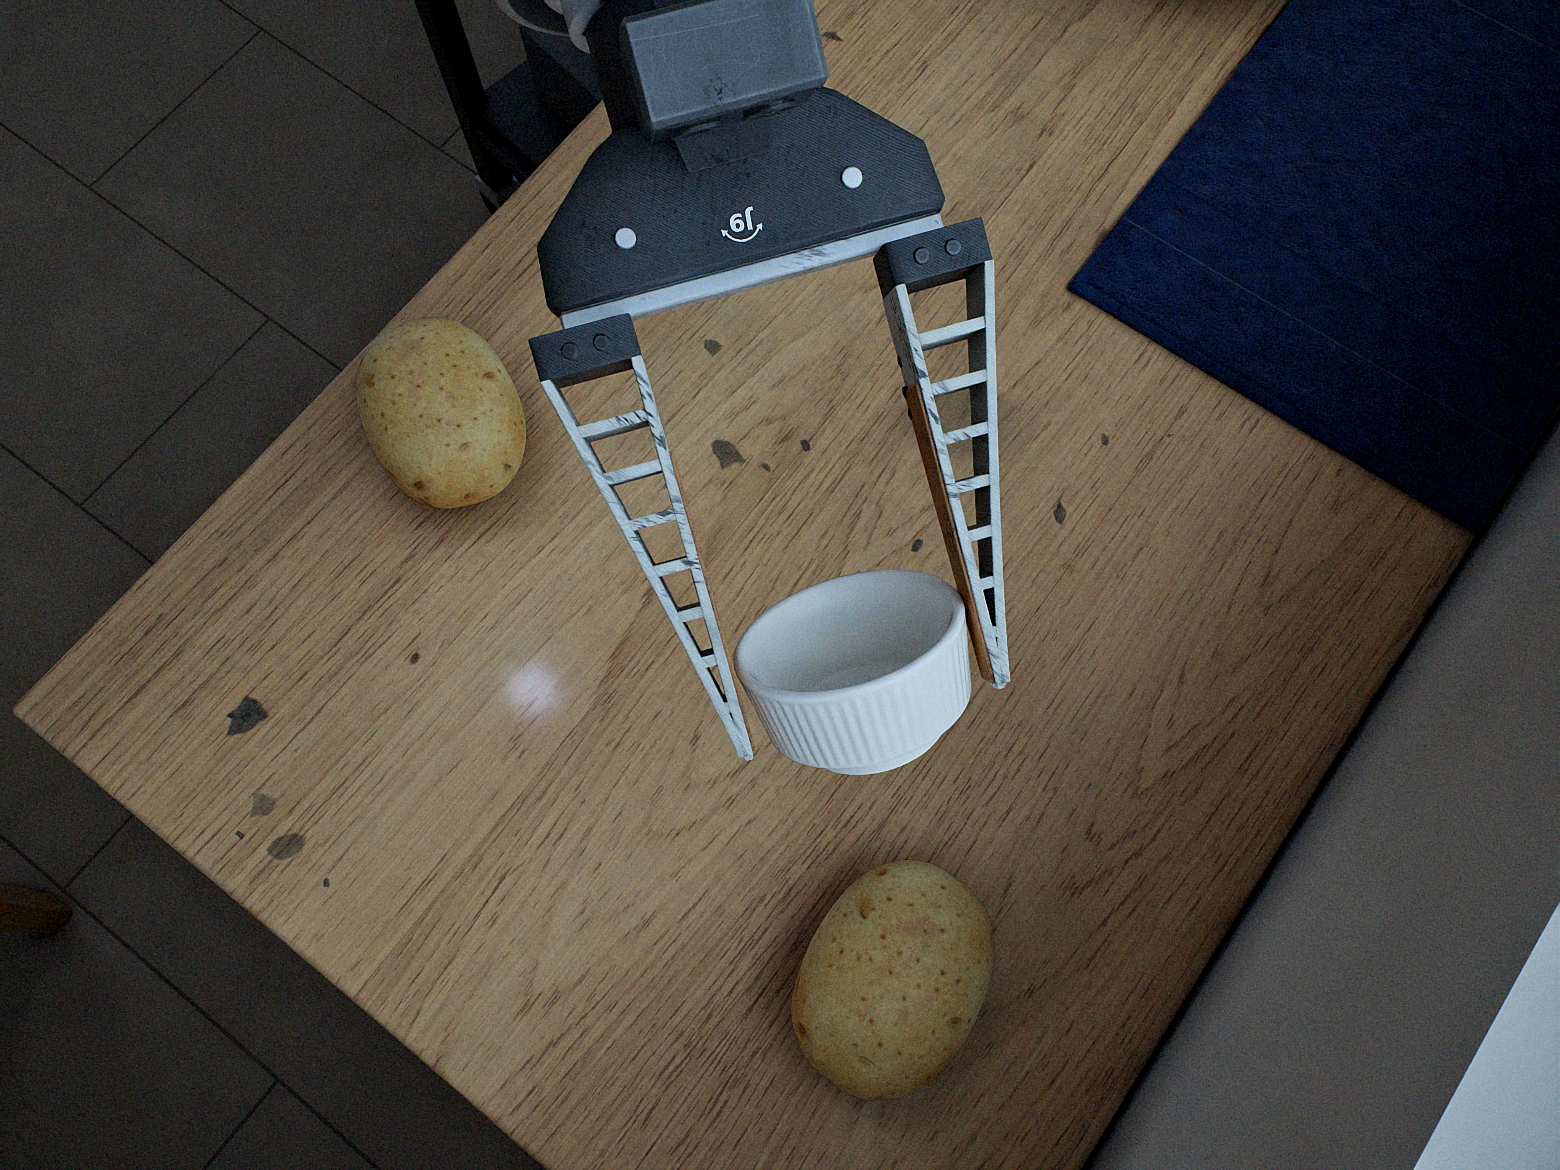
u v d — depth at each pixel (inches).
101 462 57.40
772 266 14.02
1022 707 23.12
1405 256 25.85
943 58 27.80
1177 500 24.39
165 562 24.21
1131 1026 21.34
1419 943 14.70
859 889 20.32
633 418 13.77
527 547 24.23
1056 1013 21.42
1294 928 19.18
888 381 25.29
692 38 10.86
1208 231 26.11
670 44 10.85
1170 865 22.18
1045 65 27.70
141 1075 49.09
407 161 62.45
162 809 22.70
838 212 13.64
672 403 25.18
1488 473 24.31
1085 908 21.96
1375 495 24.38
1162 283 25.73
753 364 25.45
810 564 24.05
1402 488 24.30
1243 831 22.36
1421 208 26.21
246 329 59.53
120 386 58.62
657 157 13.49
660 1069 21.20
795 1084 21.10
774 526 24.31
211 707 23.29
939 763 22.80
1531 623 18.47
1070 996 21.50
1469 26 27.64
